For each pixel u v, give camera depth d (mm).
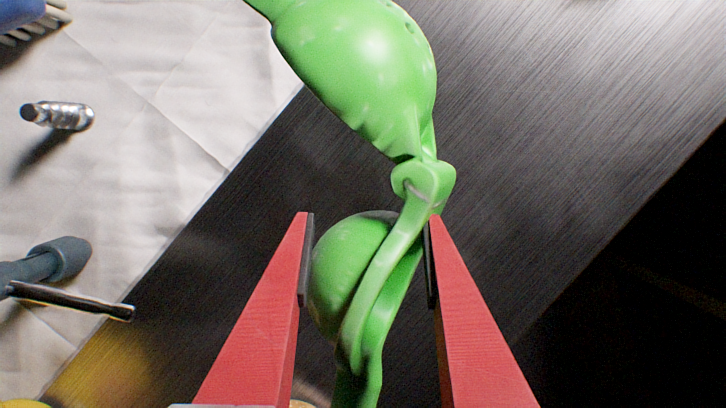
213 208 381
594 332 1146
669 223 1268
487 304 388
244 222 382
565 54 367
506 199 379
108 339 392
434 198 152
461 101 371
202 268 386
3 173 377
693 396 1318
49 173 377
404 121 151
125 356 394
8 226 381
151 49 367
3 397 397
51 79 370
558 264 384
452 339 123
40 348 392
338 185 378
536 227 381
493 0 363
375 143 153
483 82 370
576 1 363
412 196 153
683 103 371
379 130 151
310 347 392
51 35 366
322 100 145
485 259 384
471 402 111
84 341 391
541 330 1041
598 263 1128
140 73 369
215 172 377
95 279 386
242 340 123
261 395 112
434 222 158
